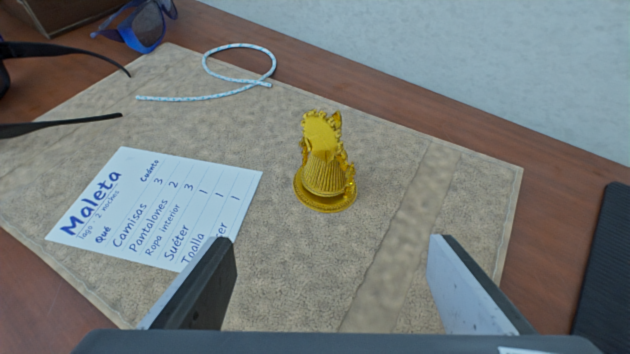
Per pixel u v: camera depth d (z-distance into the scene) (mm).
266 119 339
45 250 247
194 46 444
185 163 299
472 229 252
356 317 212
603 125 308
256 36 459
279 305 218
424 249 242
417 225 255
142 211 266
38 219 265
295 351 54
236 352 55
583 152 308
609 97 291
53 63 423
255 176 288
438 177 286
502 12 301
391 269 233
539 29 292
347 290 224
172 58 418
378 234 251
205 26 480
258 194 277
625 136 302
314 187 260
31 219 265
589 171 293
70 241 249
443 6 330
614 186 277
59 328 215
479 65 344
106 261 240
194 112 348
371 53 419
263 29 472
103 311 217
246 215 264
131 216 263
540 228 257
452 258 100
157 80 387
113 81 387
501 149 312
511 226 254
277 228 256
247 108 351
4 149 317
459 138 323
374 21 388
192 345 57
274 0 464
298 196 272
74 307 224
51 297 228
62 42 457
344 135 322
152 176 290
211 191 278
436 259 112
